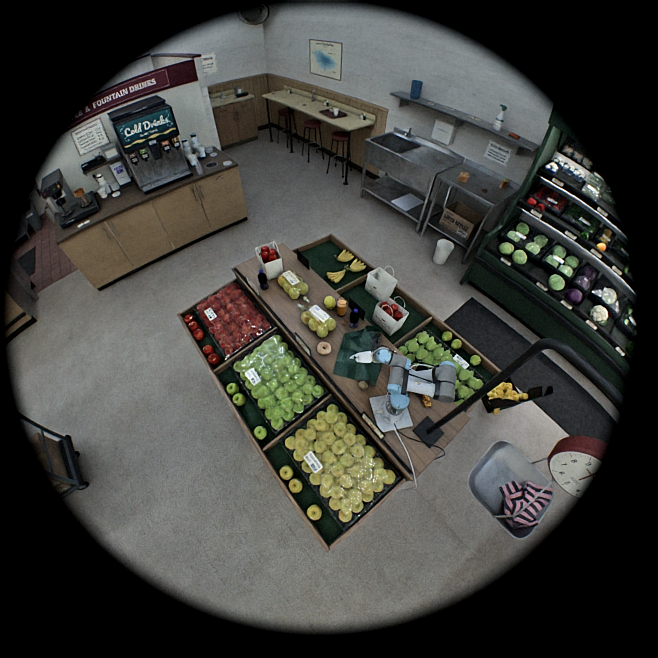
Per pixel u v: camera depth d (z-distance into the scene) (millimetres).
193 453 2181
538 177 2493
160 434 2261
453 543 1794
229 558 1754
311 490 1405
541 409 2355
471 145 3086
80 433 2225
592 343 2231
